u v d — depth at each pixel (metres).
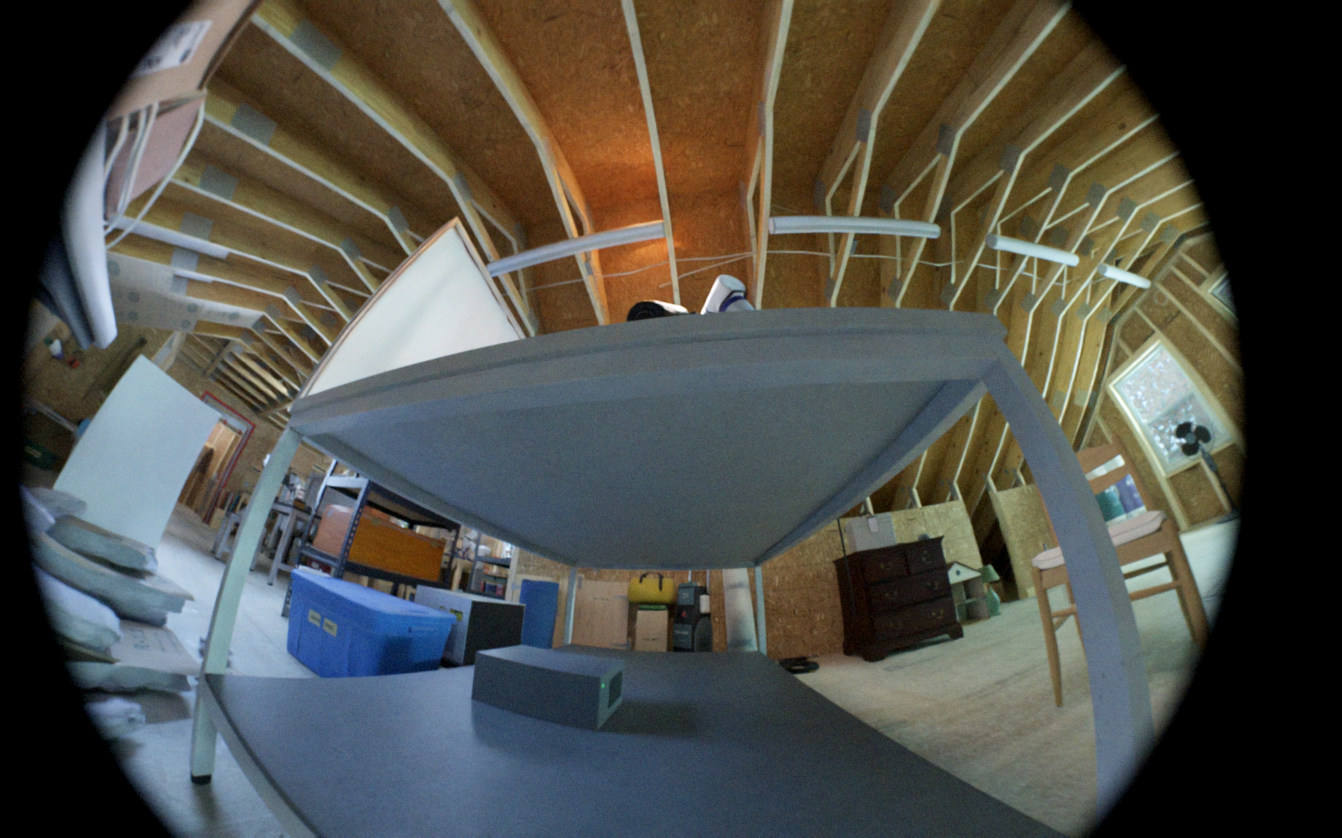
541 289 2.452
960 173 1.146
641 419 0.431
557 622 2.515
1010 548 1.781
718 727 0.516
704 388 0.306
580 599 2.604
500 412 0.430
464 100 0.958
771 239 2.015
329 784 0.134
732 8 0.585
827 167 1.458
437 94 0.871
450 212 1.832
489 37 0.624
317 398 0.433
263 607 0.984
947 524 2.135
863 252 1.899
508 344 0.349
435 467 0.642
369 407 0.374
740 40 0.740
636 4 0.595
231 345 2.144
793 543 1.051
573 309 2.493
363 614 0.754
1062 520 0.130
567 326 2.564
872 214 1.747
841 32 0.574
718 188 1.895
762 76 0.867
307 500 2.883
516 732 0.441
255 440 3.758
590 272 1.924
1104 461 0.414
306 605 0.779
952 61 0.467
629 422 0.439
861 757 0.277
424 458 0.601
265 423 3.998
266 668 0.491
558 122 1.240
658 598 2.259
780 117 1.179
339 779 0.150
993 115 0.611
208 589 0.728
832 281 1.849
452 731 0.380
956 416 0.310
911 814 0.122
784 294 2.179
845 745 0.330
